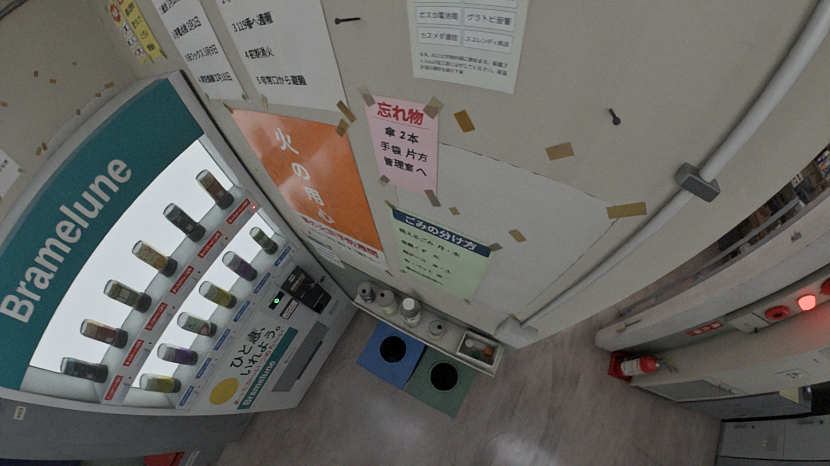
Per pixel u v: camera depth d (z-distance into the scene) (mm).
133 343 458
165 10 240
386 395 1597
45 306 231
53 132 363
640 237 207
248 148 550
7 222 209
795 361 354
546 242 314
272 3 194
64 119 384
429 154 295
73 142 330
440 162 299
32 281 202
